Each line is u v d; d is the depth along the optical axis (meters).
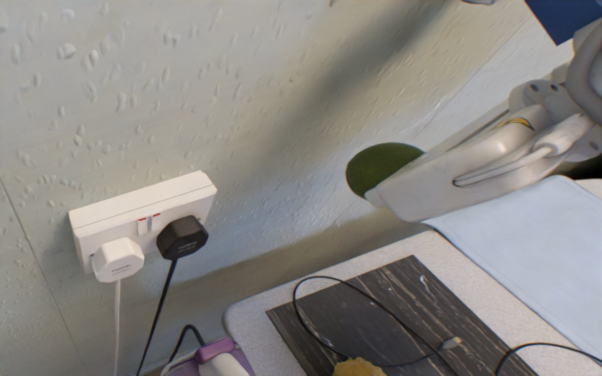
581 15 0.198
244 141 0.332
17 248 0.349
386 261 0.544
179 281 0.599
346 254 0.863
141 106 0.254
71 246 0.381
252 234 0.536
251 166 0.373
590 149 0.219
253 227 0.515
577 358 0.446
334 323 0.491
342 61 0.288
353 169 0.340
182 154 0.316
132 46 0.213
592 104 0.186
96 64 0.214
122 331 0.737
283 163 0.391
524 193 0.595
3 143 0.239
